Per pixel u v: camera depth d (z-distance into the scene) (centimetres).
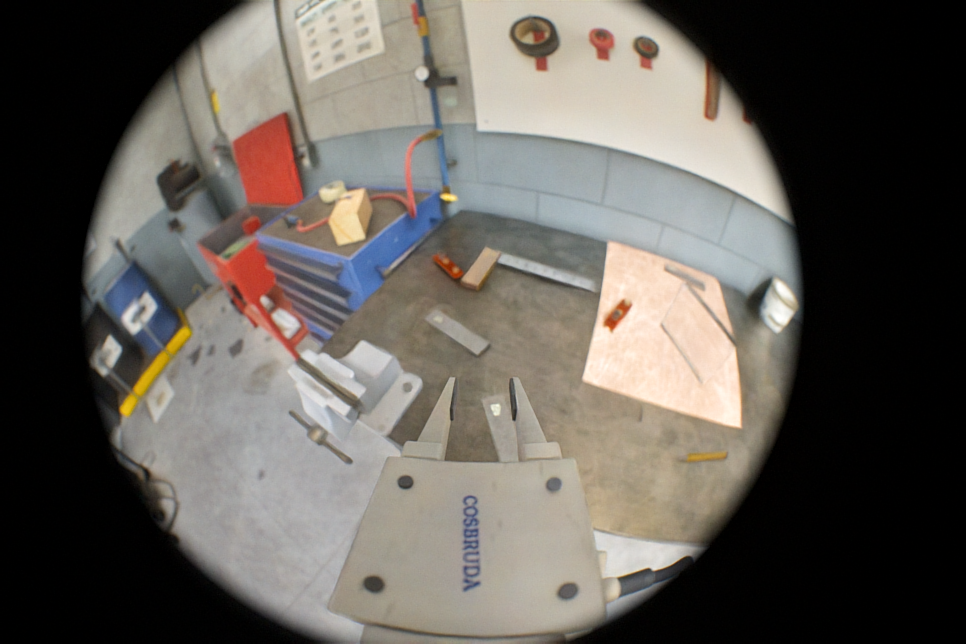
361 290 77.9
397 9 50.2
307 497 105.0
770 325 38.7
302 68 79.5
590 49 38.9
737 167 33.6
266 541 83.2
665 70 31.5
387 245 82.0
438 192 96.7
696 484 24.9
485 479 8.7
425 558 5.7
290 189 128.3
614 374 44.6
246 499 99.8
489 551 5.8
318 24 60.3
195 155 194.4
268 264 104.1
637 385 41.8
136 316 138.6
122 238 141.8
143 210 158.4
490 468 9.2
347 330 61.8
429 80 61.6
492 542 6.1
